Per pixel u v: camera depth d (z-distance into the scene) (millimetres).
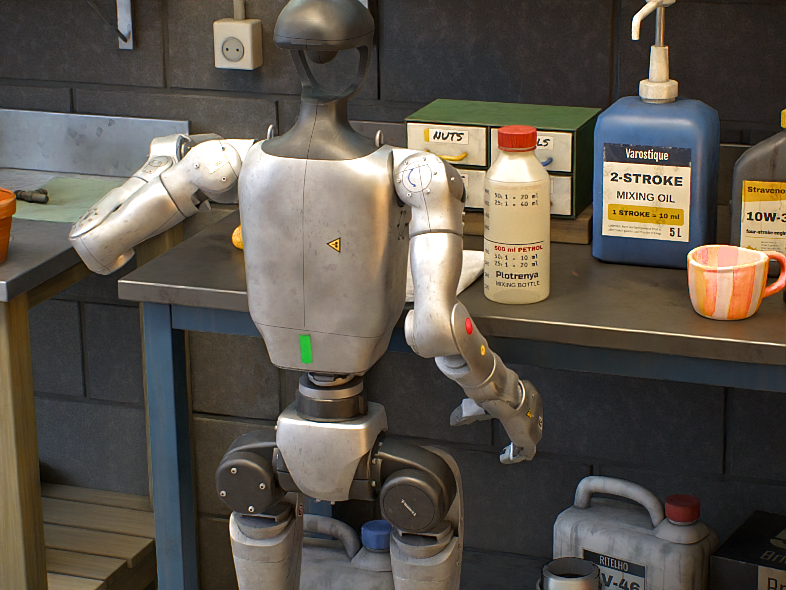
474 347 2497
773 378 2588
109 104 3561
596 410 3404
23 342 3064
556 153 2959
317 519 3060
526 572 3450
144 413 3723
